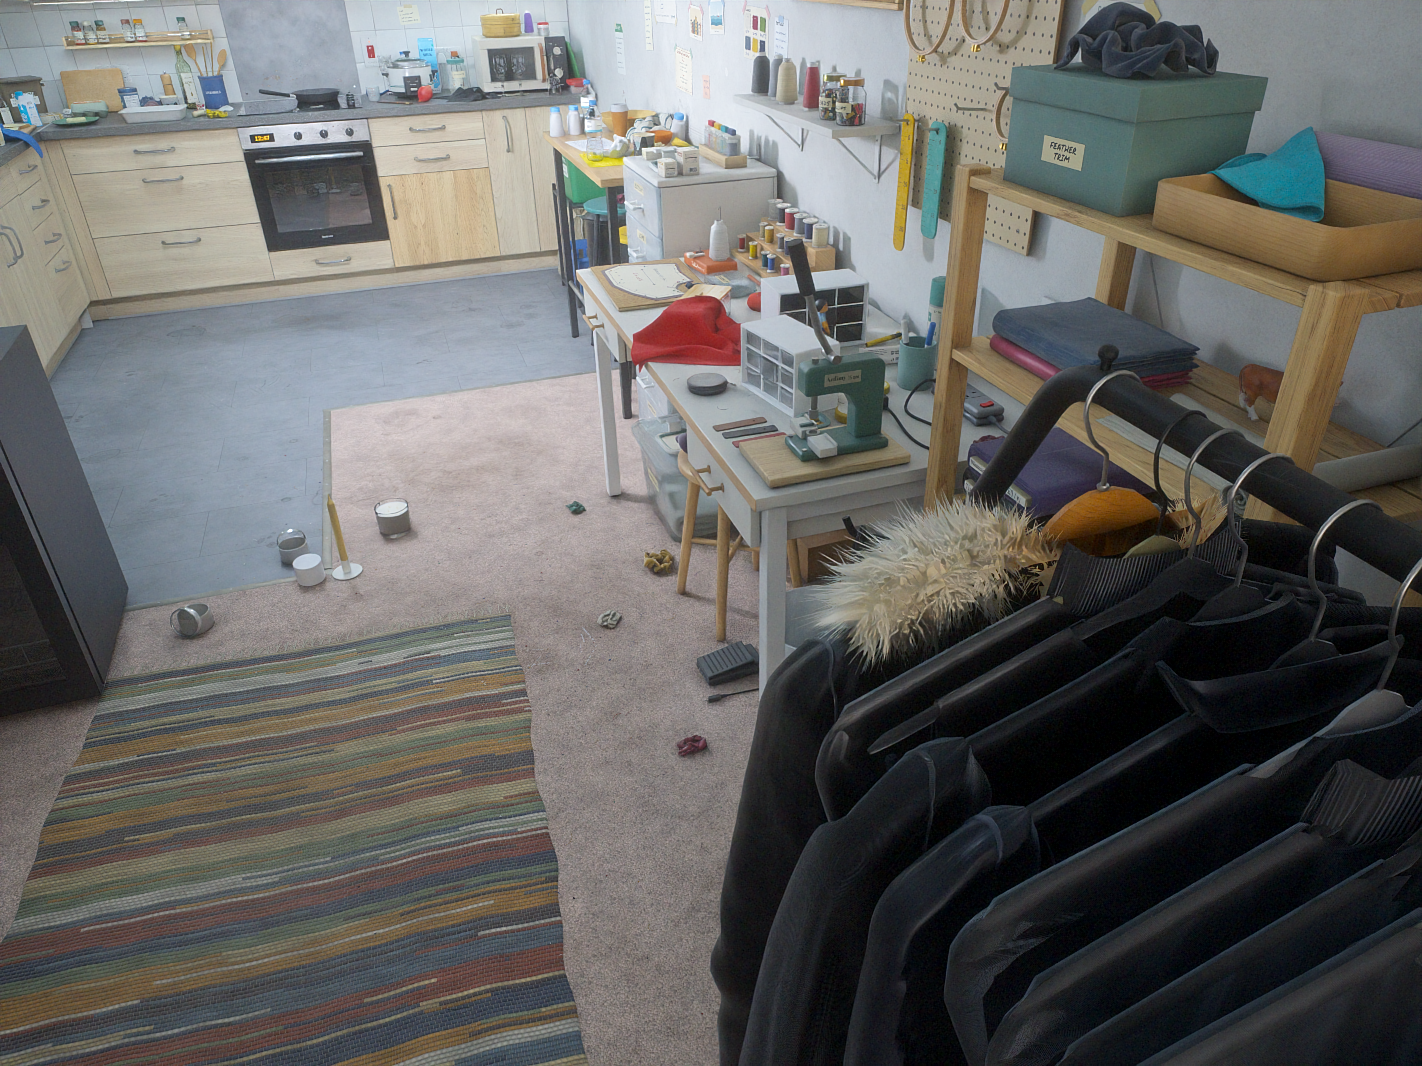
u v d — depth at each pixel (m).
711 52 3.425
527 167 5.242
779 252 2.827
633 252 3.194
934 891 0.533
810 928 0.618
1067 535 0.710
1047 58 1.750
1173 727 0.543
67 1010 1.721
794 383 1.947
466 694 2.423
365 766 2.218
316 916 1.876
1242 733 0.559
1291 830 0.475
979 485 0.824
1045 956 0.518
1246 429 1.295
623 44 4.487
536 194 5.323
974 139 2.003
